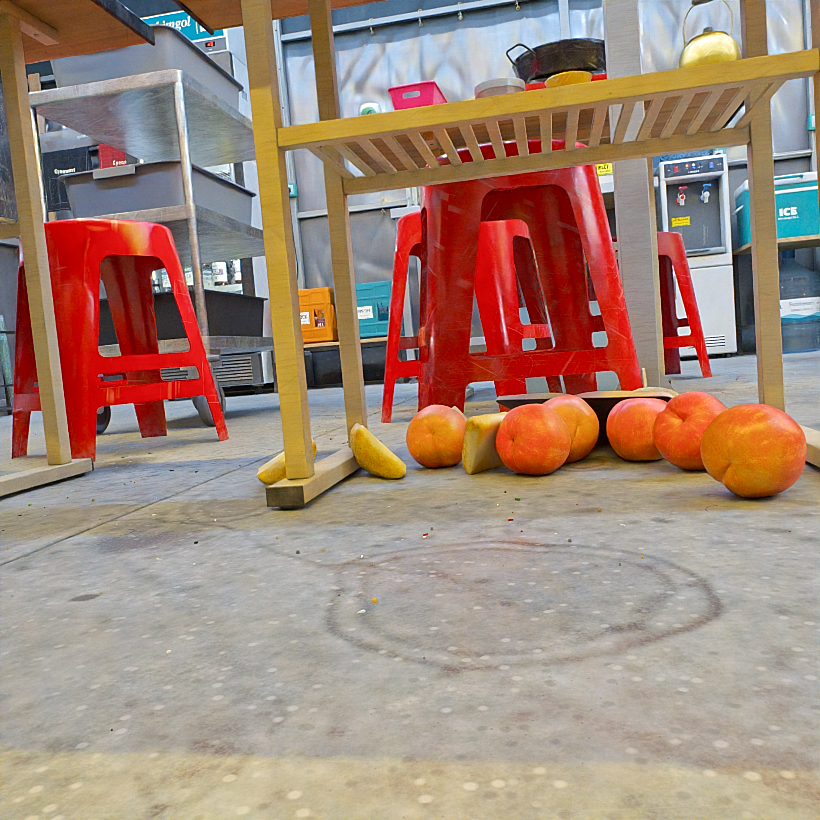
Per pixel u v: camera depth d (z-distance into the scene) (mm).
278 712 329
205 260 2623
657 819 235
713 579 455
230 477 1046
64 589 552
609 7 1419
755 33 914
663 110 1920
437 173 1003
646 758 270
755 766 259
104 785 282
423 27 4170
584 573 488
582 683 332
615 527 598
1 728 336
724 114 862
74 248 1418
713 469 656
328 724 314
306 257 4405
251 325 2320
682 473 800
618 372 1137
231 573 557
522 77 2052
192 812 260
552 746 283
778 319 938
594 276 1139
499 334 1560
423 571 522
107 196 1975
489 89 1842
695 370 2768
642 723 294
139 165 1934
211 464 1206
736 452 631
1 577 602
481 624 413
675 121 874
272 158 785
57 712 347
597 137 916
